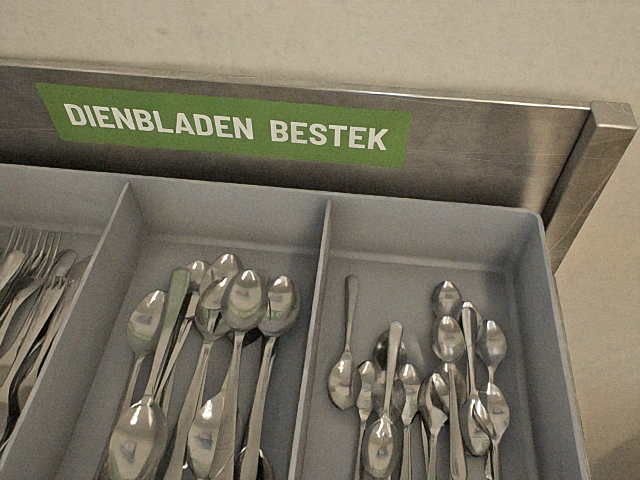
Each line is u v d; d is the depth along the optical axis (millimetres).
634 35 392
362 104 434
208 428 431
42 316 491
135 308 509
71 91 454
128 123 474
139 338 482
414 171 482
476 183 486
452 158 467
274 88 431
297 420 370
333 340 491
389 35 412
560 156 453
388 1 392
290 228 530
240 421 426
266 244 552
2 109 478
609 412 858
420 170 481
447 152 462
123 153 503
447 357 464
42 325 485
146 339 484
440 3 389
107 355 479
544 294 441
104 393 458
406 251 538
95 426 441
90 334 452
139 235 535
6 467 353
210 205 517
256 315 481
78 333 432
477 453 421
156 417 423
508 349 487
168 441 435
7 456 354
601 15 383
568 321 677
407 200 485
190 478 418
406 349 486
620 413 857
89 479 417
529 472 423
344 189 509
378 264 542
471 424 438
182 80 434
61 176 508
